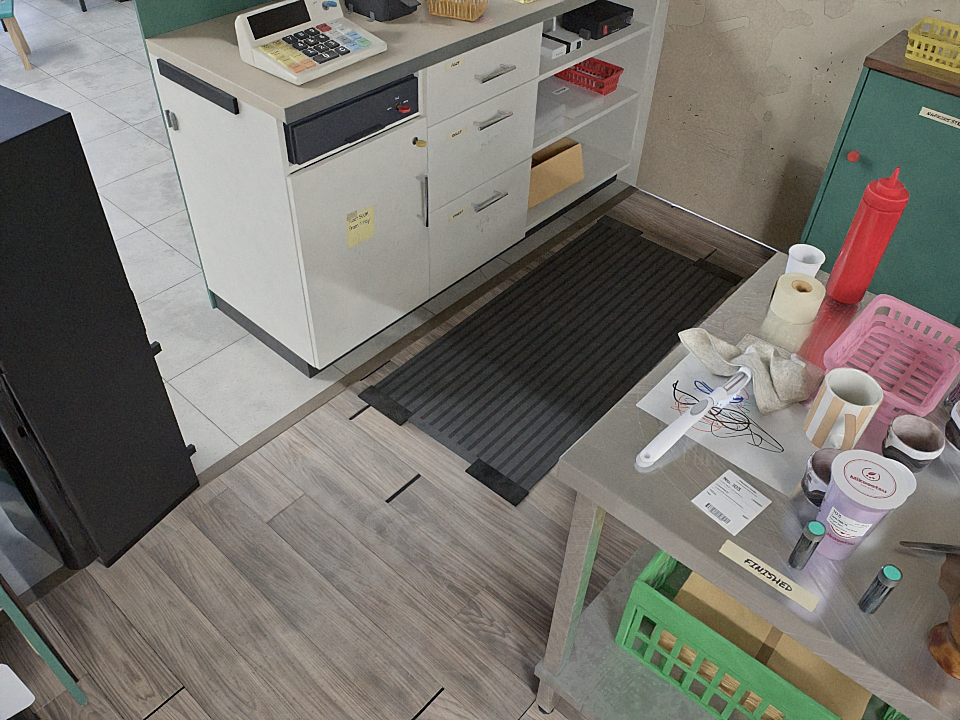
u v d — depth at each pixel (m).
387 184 2.122
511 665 1.745
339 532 1.988
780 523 1.016
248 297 2.367
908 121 2.147
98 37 4.318
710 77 2.809
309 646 1.760
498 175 2.510
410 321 2.603
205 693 1.671
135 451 1.807
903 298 2.419
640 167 3.223
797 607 0.927
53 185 1.365
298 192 1.888
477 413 2.299
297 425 2.248
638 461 1.075
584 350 2.519
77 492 1.696
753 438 1.124
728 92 2.791
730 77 2.757
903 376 1.226
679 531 1.002
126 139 3.457
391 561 1.931
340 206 2.023
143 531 1.941
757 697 1.431
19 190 1.312
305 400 2.322
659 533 1.017
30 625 1.317
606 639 1.586
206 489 2.070
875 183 1.242
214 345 2.484
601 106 2.908
